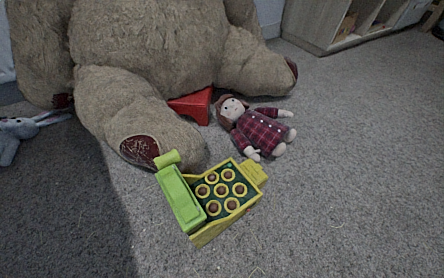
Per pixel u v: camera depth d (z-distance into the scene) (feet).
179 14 1.734
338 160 2.124
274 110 2.234
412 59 3.738
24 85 1.972
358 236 1.608
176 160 1.299
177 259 1.487
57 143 2.262
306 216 1.713
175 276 1.416
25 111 2.640
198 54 1.968
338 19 3.159
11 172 1.999
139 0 1.618
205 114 2.291
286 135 2.069
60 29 1.819
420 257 1.513
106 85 1.619
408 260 1.500
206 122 2.403
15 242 1.564
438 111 2.699
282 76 2.442
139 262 1.473
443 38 4.344
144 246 1.545
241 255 1.508
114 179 1.948
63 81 2.062
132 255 1.504
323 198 1.827
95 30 1.656
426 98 2.899
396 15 4.094
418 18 4.462
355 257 1.508
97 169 2.026
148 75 1.888
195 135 1.739
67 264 1.466
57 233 1.610
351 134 2.391
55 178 1.953
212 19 1.962
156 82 1.946
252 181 1.685
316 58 3.758
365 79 3.251
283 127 2.025
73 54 1.930
